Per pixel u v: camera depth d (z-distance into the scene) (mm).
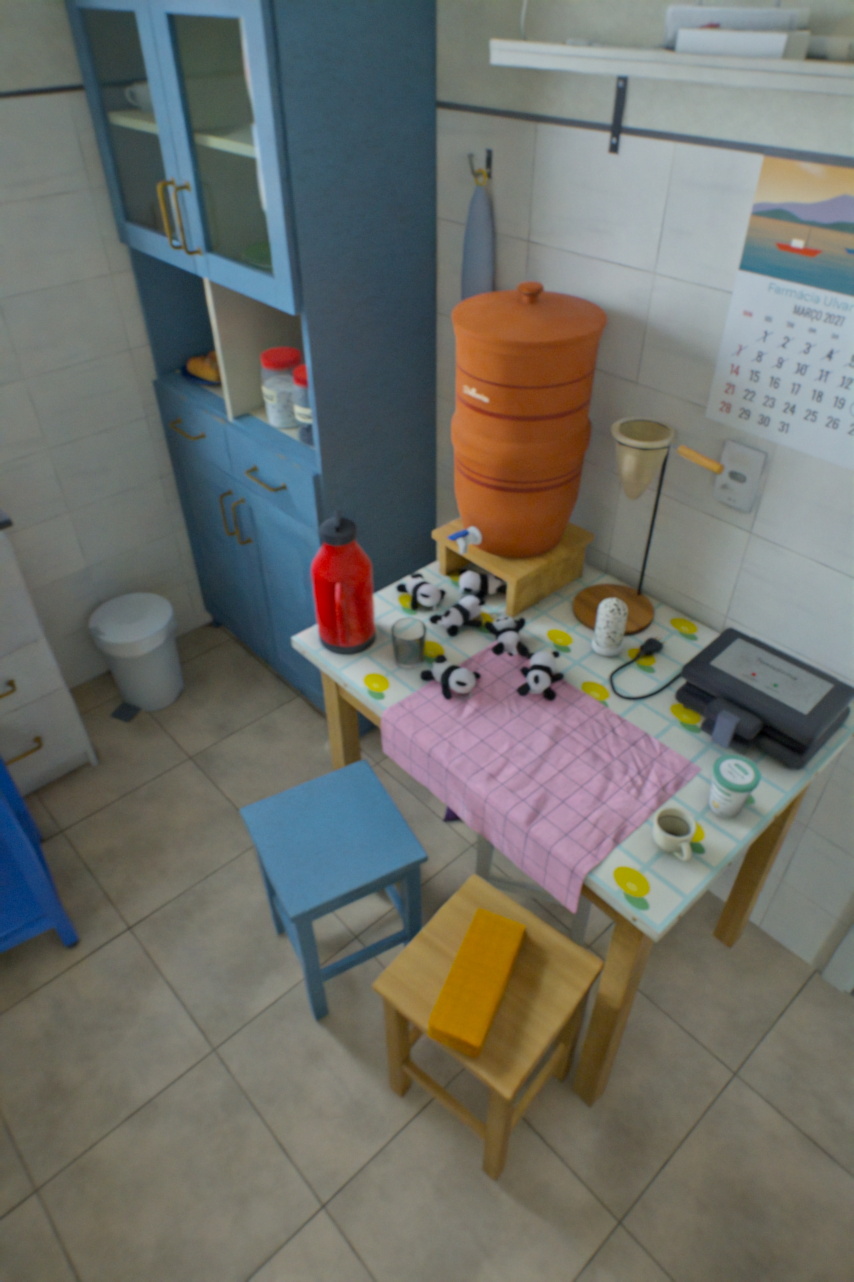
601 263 1516
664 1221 1547
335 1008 1867
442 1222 1550
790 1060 1769
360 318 1757
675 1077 1745
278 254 1603
